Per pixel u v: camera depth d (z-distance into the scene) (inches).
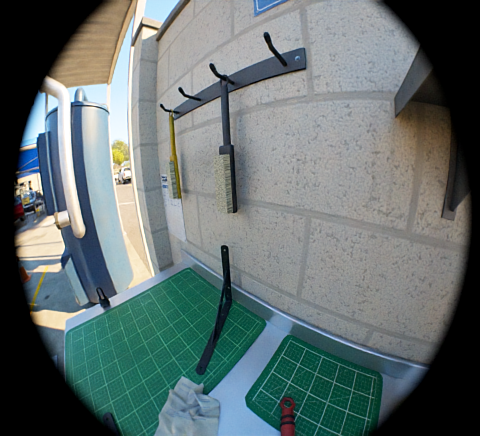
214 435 6.82
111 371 9.53
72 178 35.73
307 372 11.15
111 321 15.07
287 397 9.39
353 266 10.53
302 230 13.01
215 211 20.16
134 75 23.95
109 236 54.78
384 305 8.98
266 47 10.86
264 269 16.81
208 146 18.48
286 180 13.03
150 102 25.34
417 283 7.04
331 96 9.02
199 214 22.83
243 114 14.25
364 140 8.38
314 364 11.72
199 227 23.61
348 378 9.49
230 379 11.35
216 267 22.98
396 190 7.58
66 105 28.31
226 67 14.08
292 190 12.87
